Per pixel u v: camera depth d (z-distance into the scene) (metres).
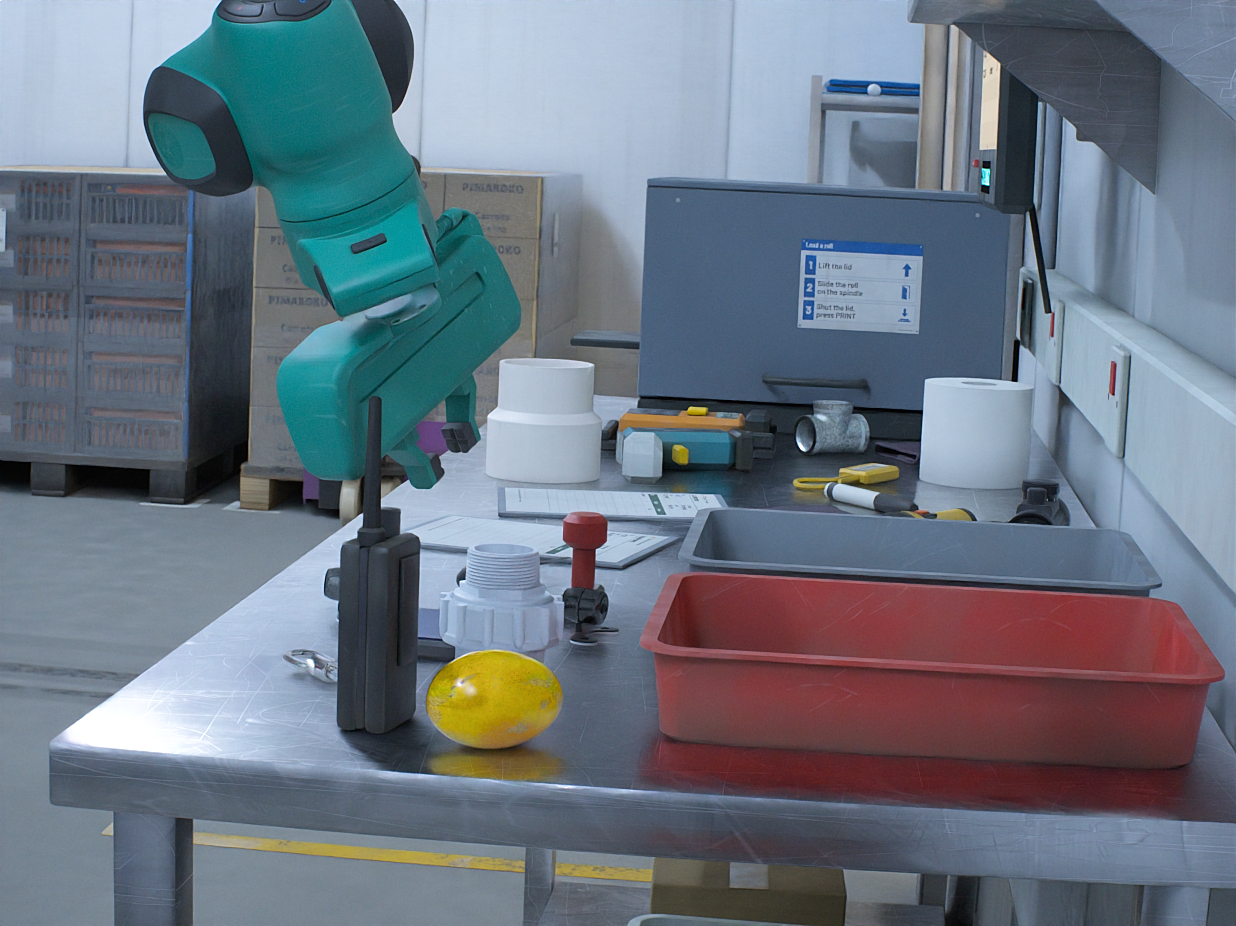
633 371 8.928
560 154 8.865
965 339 2.883
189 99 1.374
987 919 3.677
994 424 2.509
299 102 1.327
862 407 2.951
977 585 1.655
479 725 1.333
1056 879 1.270
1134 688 1.351
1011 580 1.643
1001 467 2.518
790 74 8.734
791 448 2.794
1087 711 1.357
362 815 1.309
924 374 2.893
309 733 1.376
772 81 8.744
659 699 1.398
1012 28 2.135
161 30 8.983
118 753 1.322
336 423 1.361
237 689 1.476
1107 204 2.568
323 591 1.807
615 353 8.928
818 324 2.901
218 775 1.316
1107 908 2.186
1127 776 1.347
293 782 1.311
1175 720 1.352
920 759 1.374
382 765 1.314
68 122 9.066
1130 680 1.342
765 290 2.904
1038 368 3.412
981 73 3.776
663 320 2.922
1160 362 1.726
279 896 3.880
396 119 8.920
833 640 1.607
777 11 8.712
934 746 1.373
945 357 2.888
